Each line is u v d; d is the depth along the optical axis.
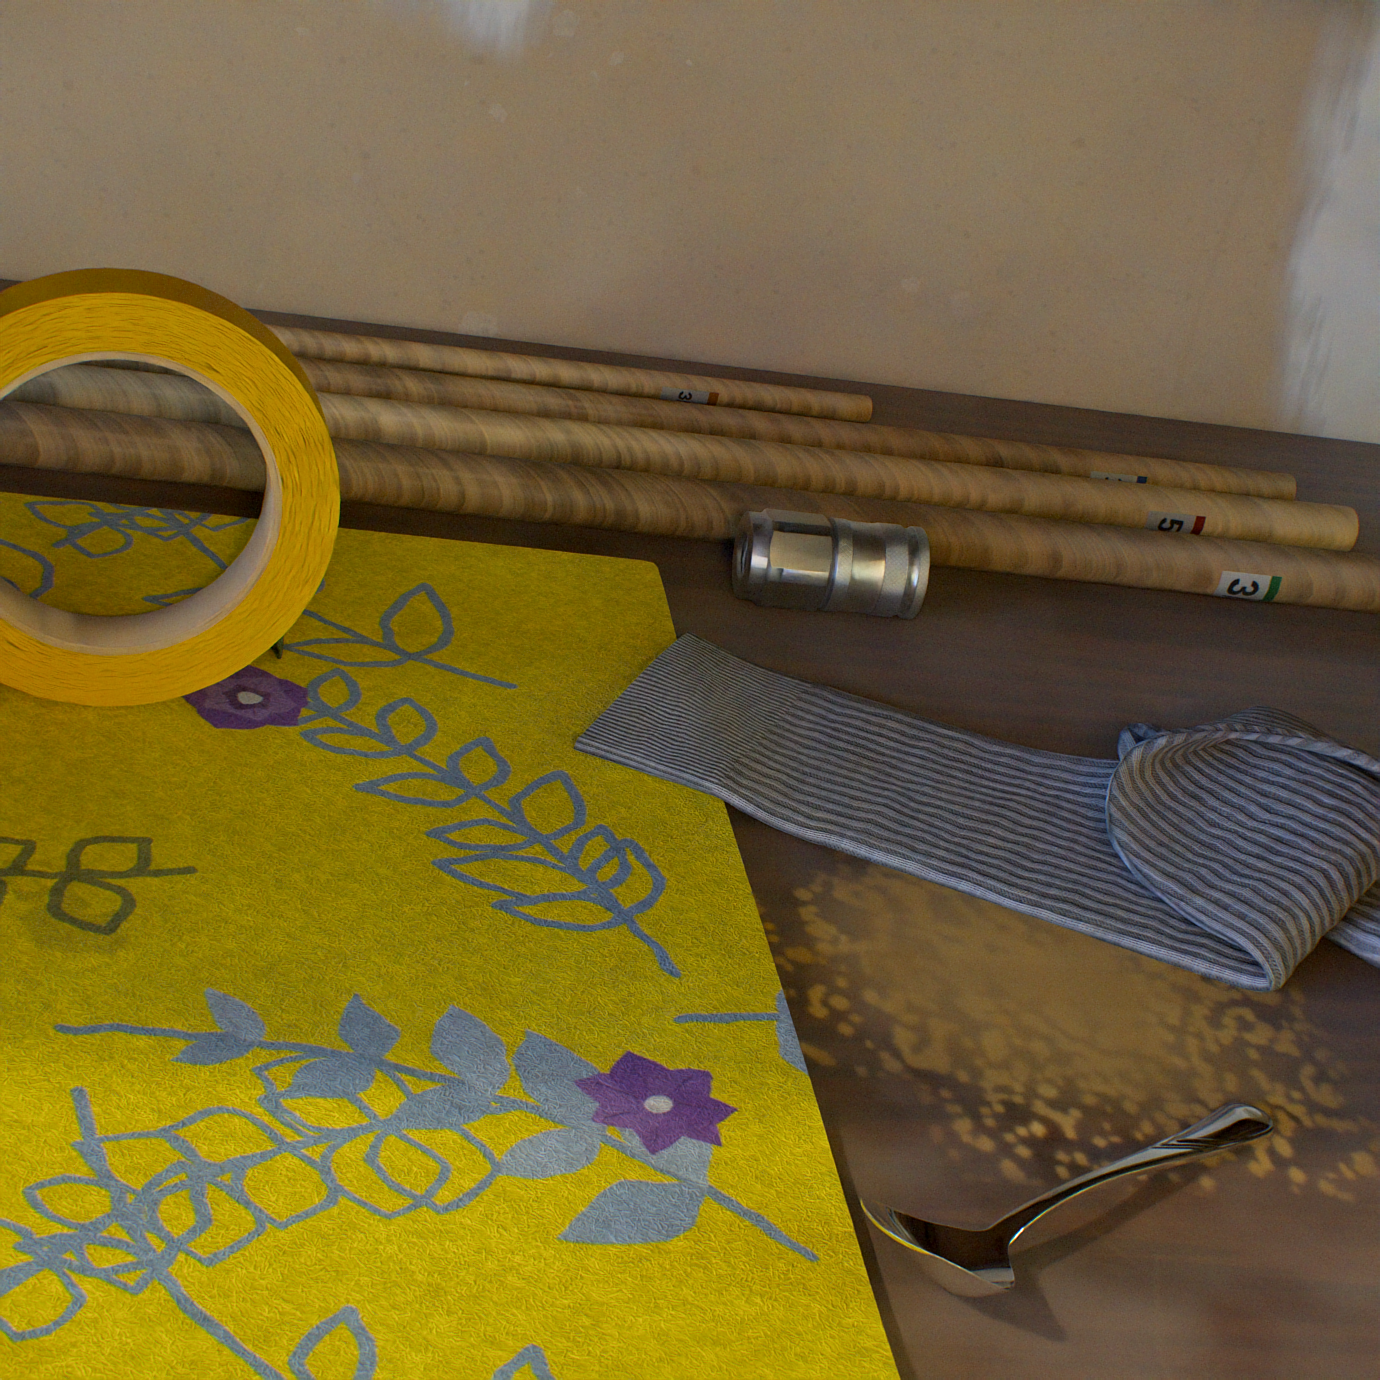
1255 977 0.721
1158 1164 0.636
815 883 0.734
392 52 1.000
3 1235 0.551
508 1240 0.577
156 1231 0.560
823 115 1.031
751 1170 0.613
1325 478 1.067
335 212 1.023
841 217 1.050
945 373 1.084
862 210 1.050
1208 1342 0.594
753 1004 0.670
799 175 1.040
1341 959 0.747
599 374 1.008
